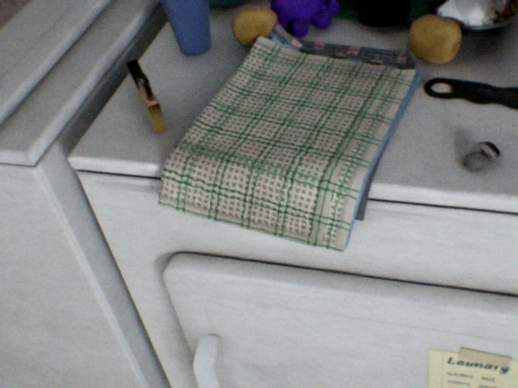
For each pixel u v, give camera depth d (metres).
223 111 0.635
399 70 0.653
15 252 0.796
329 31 0.747
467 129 0.584
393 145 0.582
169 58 0.751
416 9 0.751
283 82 0.660
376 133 0.585
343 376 0.732
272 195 0.564
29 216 0.730
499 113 0.595
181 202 0.594
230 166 0.575
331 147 0.573
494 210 0.534
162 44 0.778
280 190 0.560
